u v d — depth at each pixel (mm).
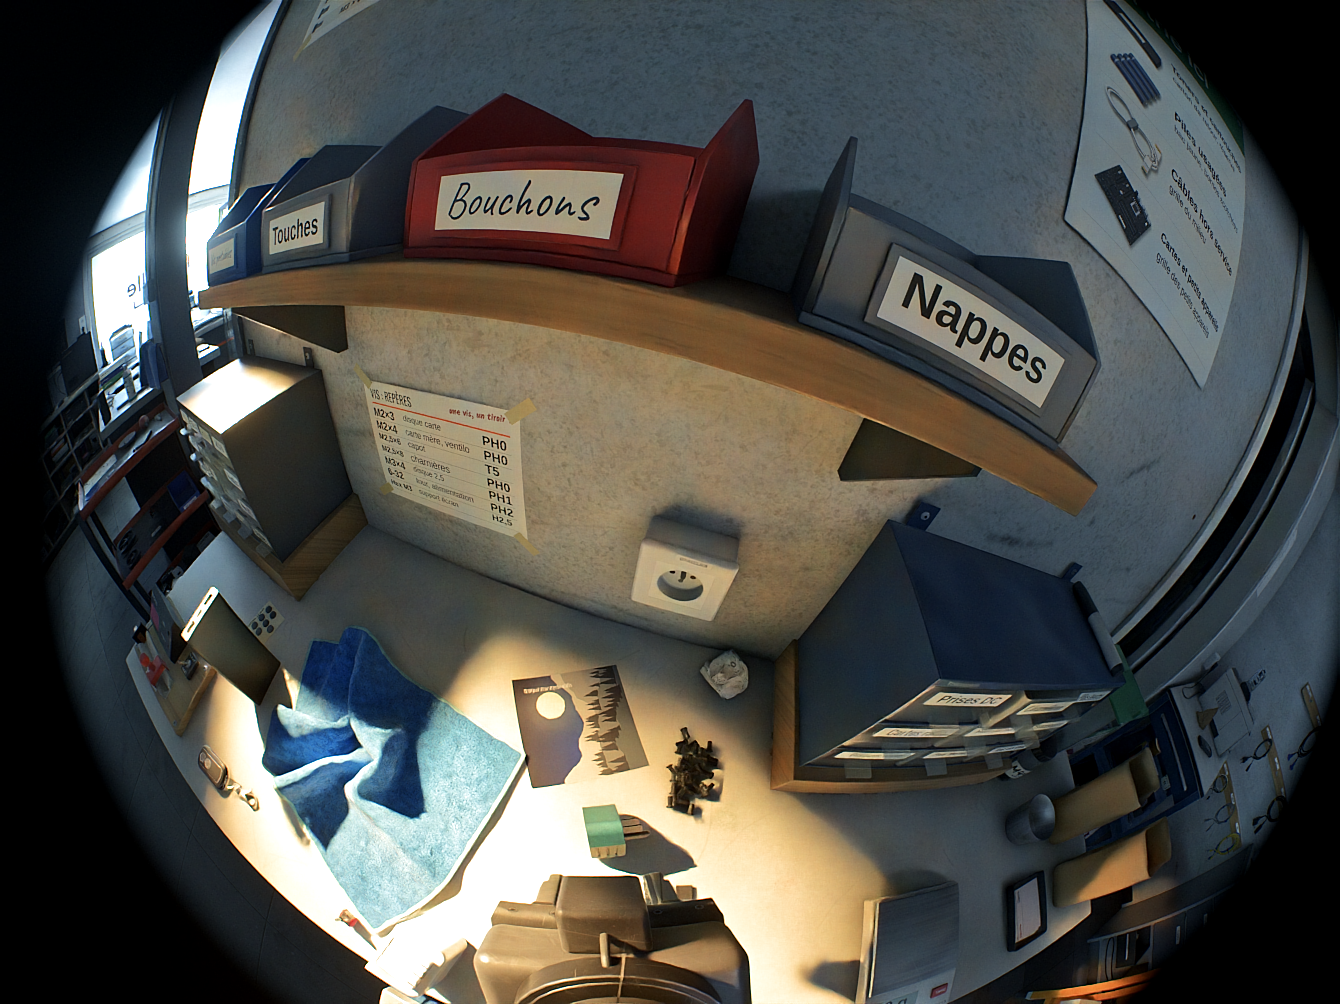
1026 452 96
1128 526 251
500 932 60
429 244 87
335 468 337
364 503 396
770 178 168
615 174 72
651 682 381
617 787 281
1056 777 310
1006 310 76
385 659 278
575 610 427
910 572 244
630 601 408
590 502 332
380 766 189
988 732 231
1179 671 463
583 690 352
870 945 153
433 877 148
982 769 289
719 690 370
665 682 385
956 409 94
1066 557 292
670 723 348
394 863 142
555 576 404
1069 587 293
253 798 96
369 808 160
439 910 129
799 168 162
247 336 248
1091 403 198
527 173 72
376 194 81
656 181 74
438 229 82
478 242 87
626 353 248
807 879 229
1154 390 166
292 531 276
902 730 222
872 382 95
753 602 381
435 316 240
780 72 122
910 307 85
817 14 86
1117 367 173
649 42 113
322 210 69
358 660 249
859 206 162
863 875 231
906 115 124
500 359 259
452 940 102
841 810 294
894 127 131
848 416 253
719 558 303
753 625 405
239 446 180
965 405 93
